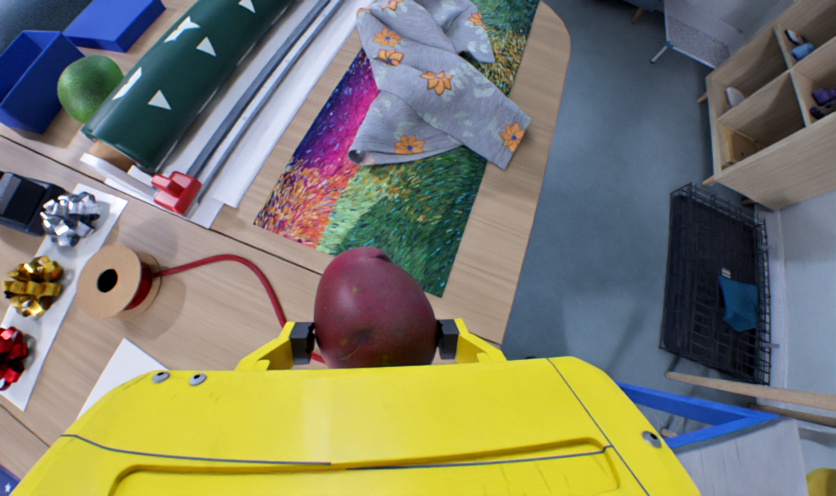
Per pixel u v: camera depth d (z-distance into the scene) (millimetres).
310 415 84
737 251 1014
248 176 289
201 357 237
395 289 138
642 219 1152
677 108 1368
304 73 332
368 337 129
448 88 313
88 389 221
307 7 365
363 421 84
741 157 1120
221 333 244
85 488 55
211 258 261
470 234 286
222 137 286
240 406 85
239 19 285
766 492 240
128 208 272
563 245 1092
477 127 319
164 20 357
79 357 228
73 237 255
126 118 226
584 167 1207
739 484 243
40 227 250
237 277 260
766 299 1055
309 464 70
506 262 280
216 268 261
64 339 231
